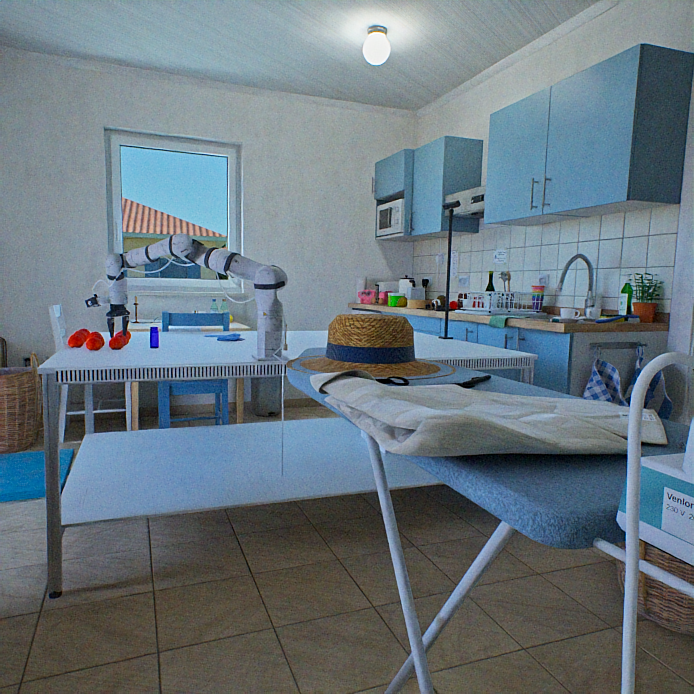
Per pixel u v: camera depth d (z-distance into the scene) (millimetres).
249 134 4404
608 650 1660
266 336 2018
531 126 3066
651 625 1791
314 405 4838
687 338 2571
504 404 737
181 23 3320
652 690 1505
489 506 484
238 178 4506
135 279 4292
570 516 423
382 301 4517
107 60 3910
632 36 2844
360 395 691
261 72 4035
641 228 2801
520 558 2197
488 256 3978
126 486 2237
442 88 4275
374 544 2281
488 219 3439
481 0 2982
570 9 3068
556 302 3356
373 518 2534
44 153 3925
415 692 1466
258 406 4407
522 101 3133
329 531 2392
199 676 1508
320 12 3140
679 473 375
